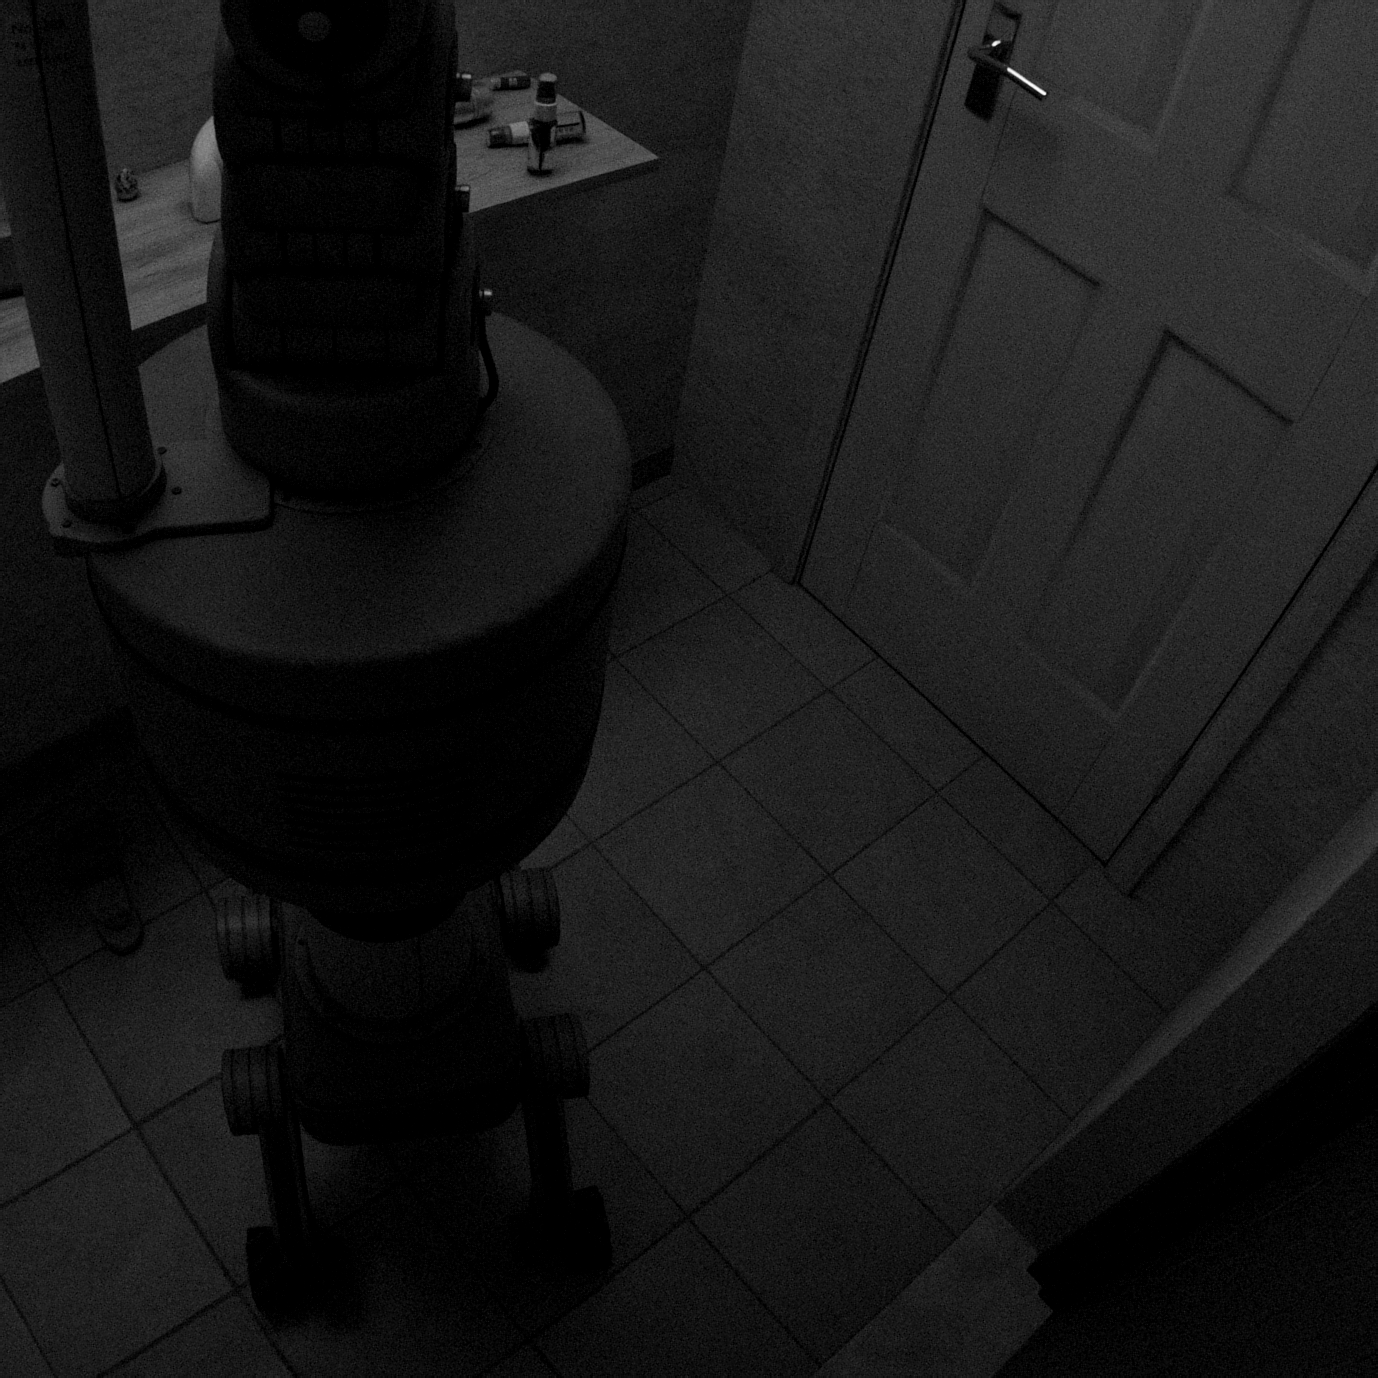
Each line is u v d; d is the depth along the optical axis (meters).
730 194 1.881
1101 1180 1.316
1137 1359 0.889
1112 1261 1.290
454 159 0.617
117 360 0.593
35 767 1.694
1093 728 1.793
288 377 0.658
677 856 1.816
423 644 0.640
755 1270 1.441
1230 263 1.297
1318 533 1.360
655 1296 1.407
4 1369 1.218
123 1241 1.348
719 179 1.882
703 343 2.100
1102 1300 1.227
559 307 1.844
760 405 2.059
